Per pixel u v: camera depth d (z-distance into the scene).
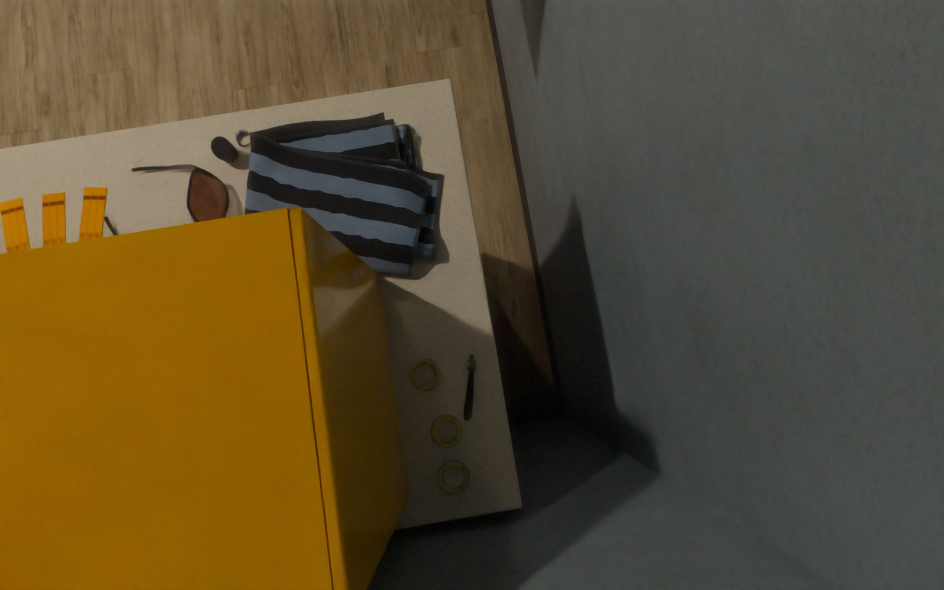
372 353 0.526
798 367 0.373
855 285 0.306
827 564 0.376
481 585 0.465
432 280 0.654
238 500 0.333
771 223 0.377
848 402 0.328
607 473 0.772
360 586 0.353
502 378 1.545
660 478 0.701
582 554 0.496
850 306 0.313
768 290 0.394
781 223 0.366
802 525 0.399
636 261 0.676
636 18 0.554
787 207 0.356
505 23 1.411
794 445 0.393
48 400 0.342
